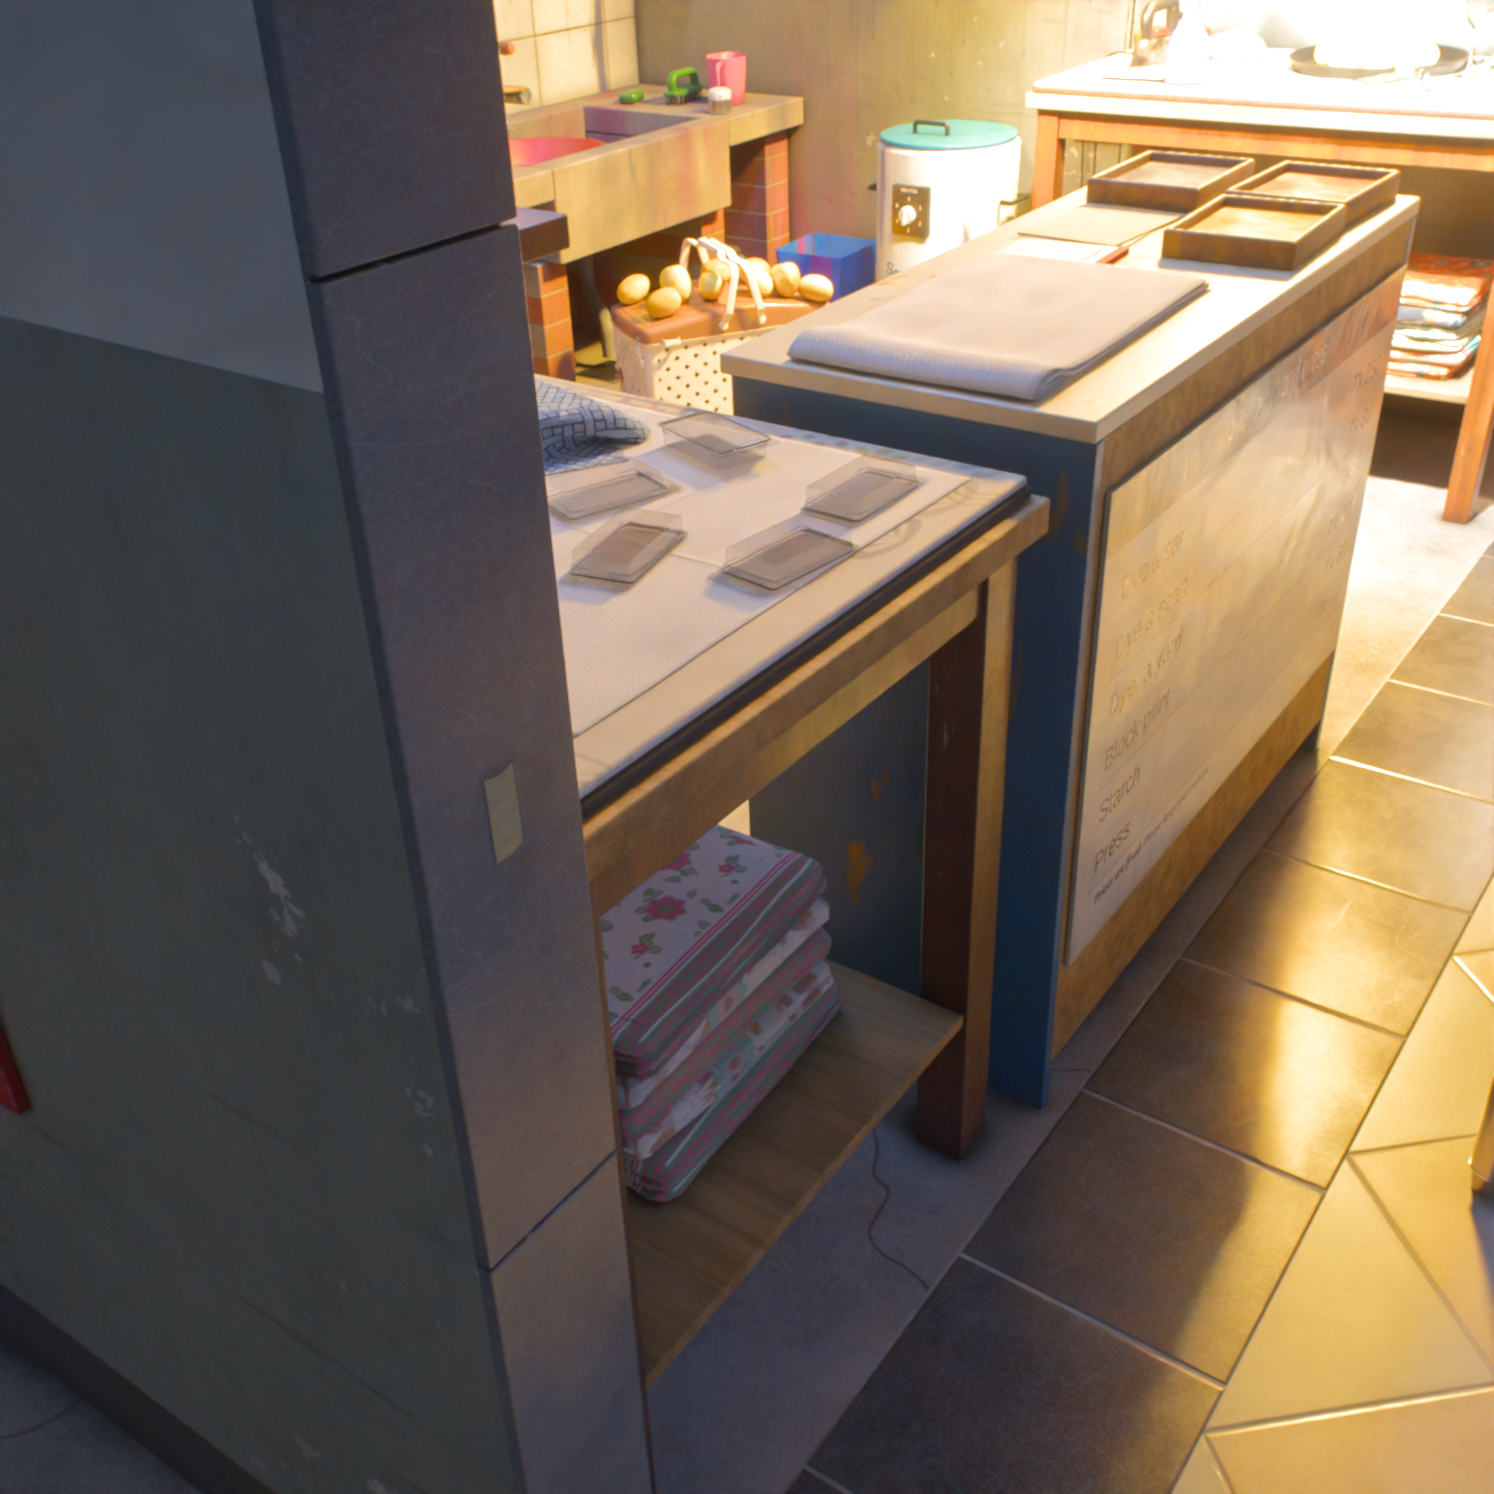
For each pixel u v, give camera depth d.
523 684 0.842
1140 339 1.672
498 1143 0.941
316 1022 0.963
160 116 0.677
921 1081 1.822
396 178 0.680
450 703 0.799
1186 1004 2.067
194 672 0.864
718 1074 1.554
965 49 4.129
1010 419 1.515
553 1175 1.000
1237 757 2.174
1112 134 3.399
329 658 0.783
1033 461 1.525
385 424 0.713
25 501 0.888
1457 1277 1.685
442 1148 0.940
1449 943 2.156
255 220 0.671
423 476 0.740
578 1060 0.987
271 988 0.978
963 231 3.937
